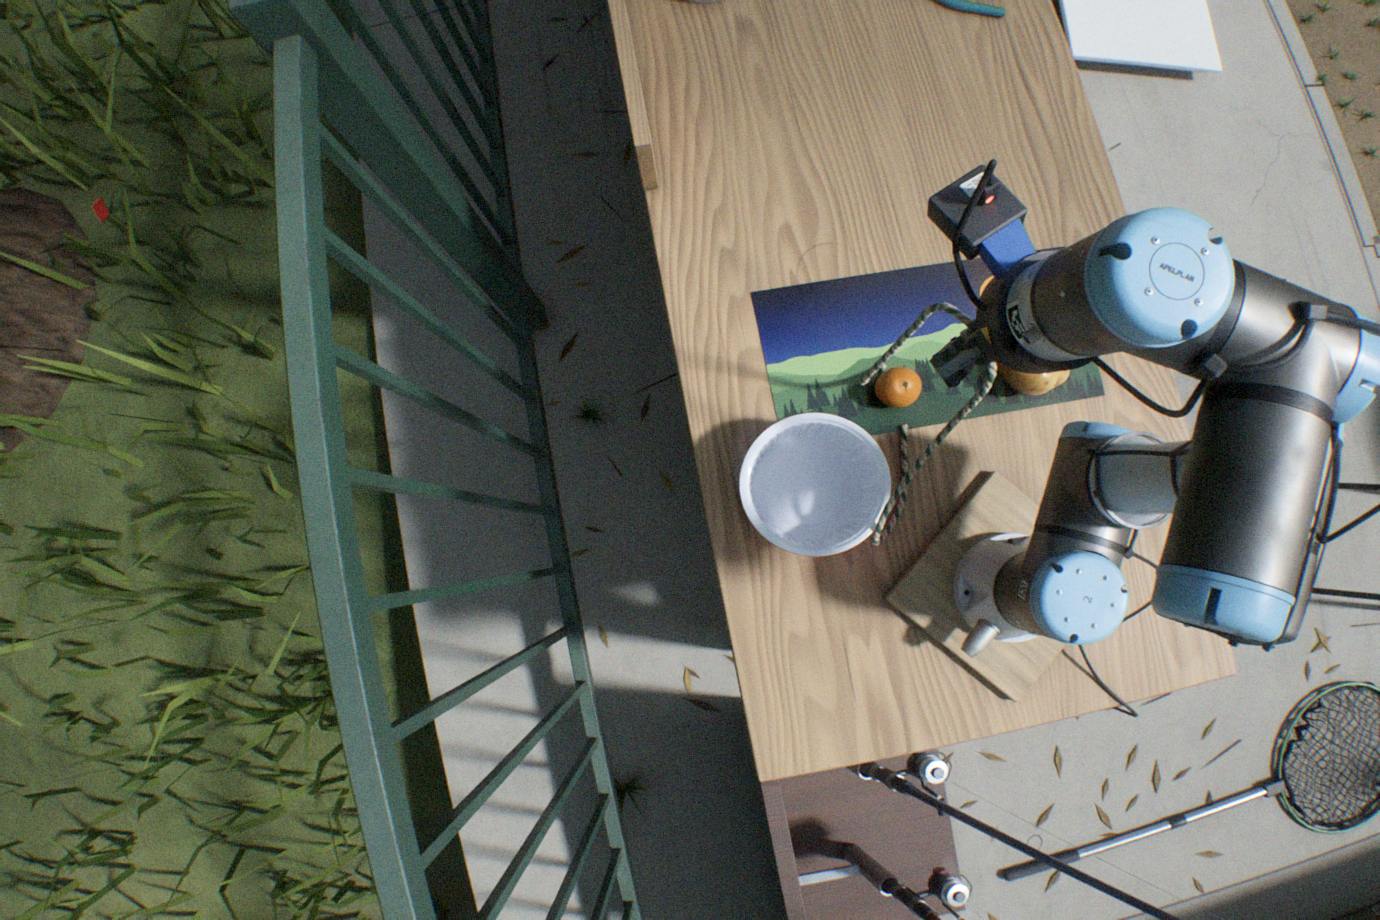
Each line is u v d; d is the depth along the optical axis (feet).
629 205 5.997
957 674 2.975
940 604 2.953
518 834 5.462
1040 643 2.935
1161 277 1.043
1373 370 1.086
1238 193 6.030
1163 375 3.109
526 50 6.160
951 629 2.943
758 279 3.151
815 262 3.160
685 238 3.171
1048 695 2.964
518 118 6.087
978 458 3.070
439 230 3.853
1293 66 6.186
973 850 5.445
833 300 3.137
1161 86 6.140
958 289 3.144
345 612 2.001
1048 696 2.964
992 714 2.957
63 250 5.858
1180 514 1.159
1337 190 6.045
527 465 5.769
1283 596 1.044
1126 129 6.088
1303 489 1.061
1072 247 1.232
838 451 3.063
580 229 5.975
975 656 2.931
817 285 3.144
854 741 2.947
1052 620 2.283
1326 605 5.639
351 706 1.973
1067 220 3.184
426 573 5.679
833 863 5.346
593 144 6.057
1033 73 3.265
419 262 5.948
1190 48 5.938
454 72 4.490
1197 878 5.399
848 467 3.057
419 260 5.950
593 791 5.501
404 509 5.732
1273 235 5.989
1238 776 5.490
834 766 2.936
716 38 3.279
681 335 3.125
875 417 3.084
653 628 5.637
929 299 3.139
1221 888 5.386
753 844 5.457
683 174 3.203
